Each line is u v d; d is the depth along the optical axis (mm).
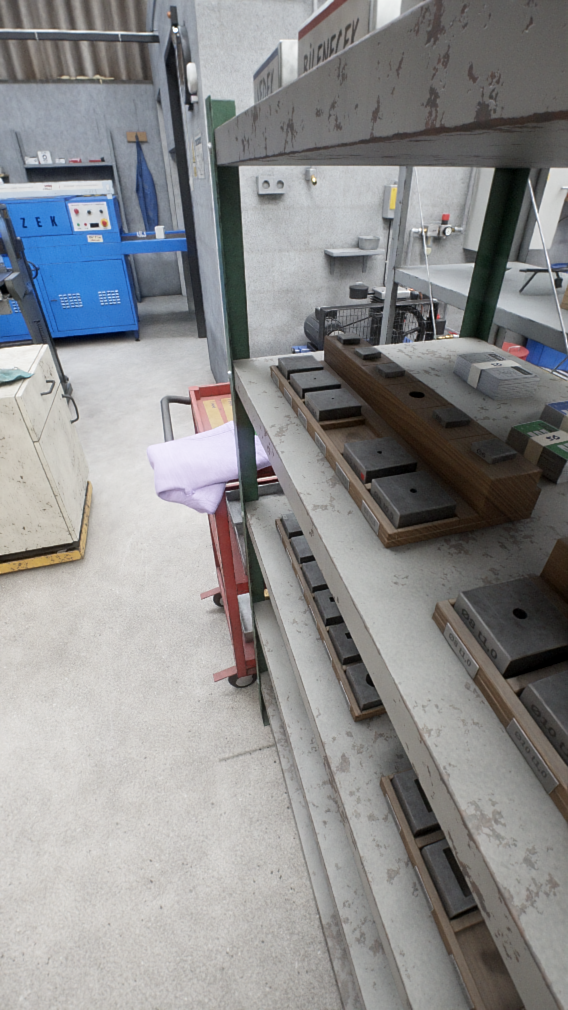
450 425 388
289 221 2265
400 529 331
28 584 1769
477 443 353
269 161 378
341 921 582
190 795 1161
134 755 1243
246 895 992
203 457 850
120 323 4171
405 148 205
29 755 1240
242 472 808
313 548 376
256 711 1347
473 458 348
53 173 4885
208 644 1541
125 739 1279
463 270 1079
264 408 538
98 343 4300
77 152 4836
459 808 199
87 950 914
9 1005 844
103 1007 845
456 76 121
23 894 989
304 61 304
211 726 1310
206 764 1224
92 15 4274
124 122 4796
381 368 488
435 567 321
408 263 2503
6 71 4339
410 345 731
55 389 1816
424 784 231
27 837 1080
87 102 4612
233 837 1084
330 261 2438
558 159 296
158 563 1862
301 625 618
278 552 736
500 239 676
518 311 757
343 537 348
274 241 2302
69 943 923
